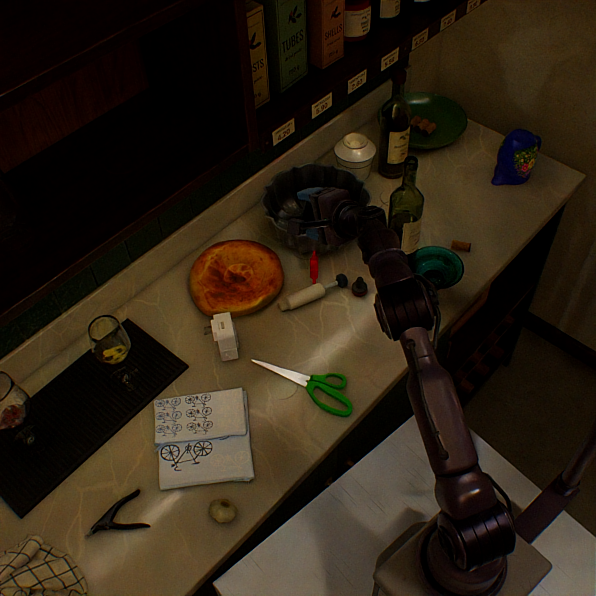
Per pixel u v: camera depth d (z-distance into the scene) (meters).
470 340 1.999
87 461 1.318
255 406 1.384
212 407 1.368
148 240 1.527
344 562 1.160
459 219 1.700
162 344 1.491
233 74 1.085
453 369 1.937
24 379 1.441
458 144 1.888
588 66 1.802
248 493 1.266
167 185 1.114
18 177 1.145
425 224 1.694
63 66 0.821
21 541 1.219
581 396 2.404
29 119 1.137
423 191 1.770
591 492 2.176
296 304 1.521
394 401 1.542
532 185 1.771
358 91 1.856
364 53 1.345
